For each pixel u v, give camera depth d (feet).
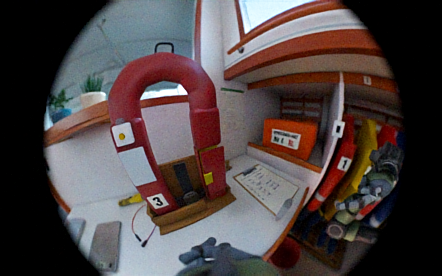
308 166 1.190
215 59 1.339
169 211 0.739
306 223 1.745
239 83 1.803
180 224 0.728
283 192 1.101
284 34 0.489
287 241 1.376
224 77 1.527
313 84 1.226
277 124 1.808
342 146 0.790
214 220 0.847
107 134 0.682
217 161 0.940
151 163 0.585
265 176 1.514
